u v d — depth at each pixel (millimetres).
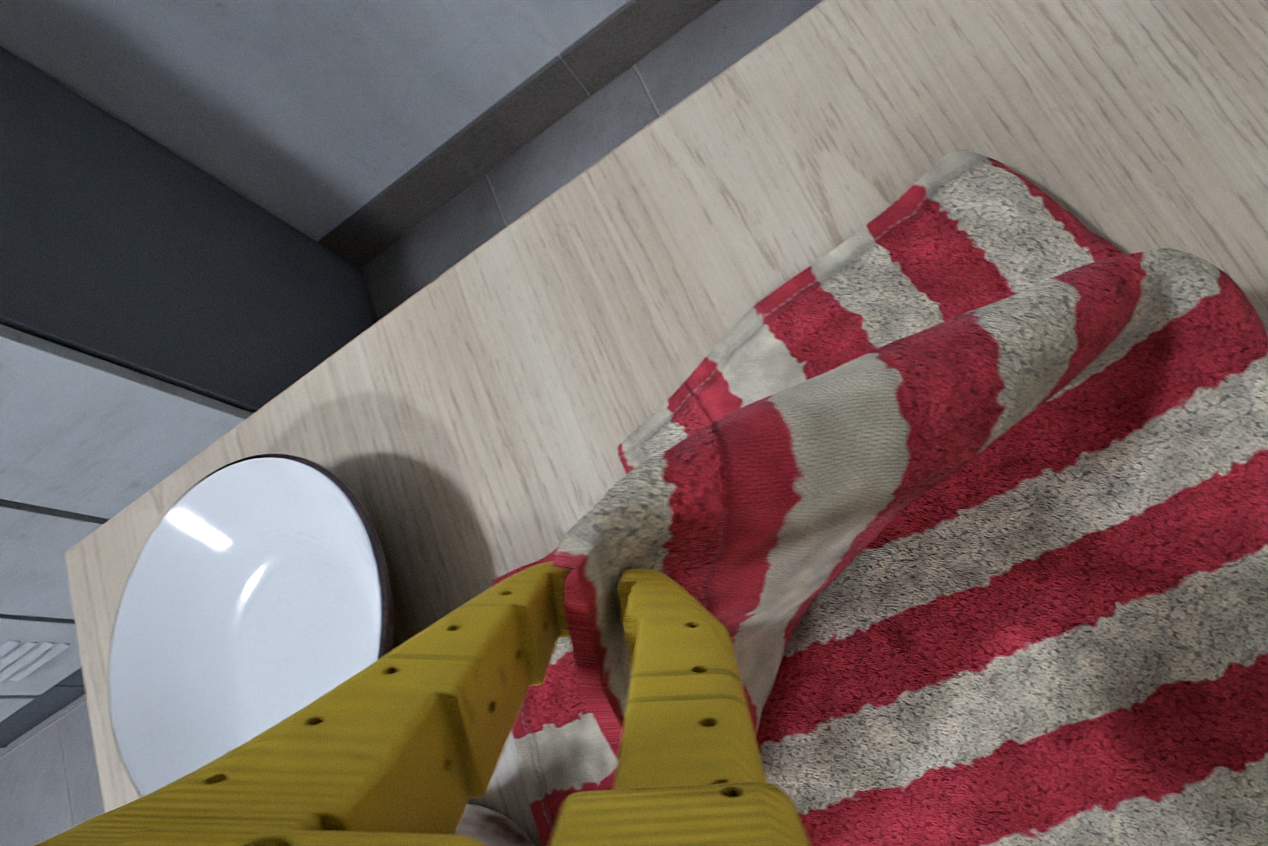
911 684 198
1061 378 151
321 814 62
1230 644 163
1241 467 171
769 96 260
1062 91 227
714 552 126
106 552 337
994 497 202
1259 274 202
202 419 944
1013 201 214
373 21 1045
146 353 876
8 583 1062
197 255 1024
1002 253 215
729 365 238
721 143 263
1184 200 211
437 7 1063
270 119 1102
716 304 254
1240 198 206
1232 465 172
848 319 225
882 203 240
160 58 981
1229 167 208
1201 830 163
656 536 114
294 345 1116
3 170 817
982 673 192
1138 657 173
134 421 903
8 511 945
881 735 198
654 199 269
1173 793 168
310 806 63
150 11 932
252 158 1140
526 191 1284
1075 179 222
